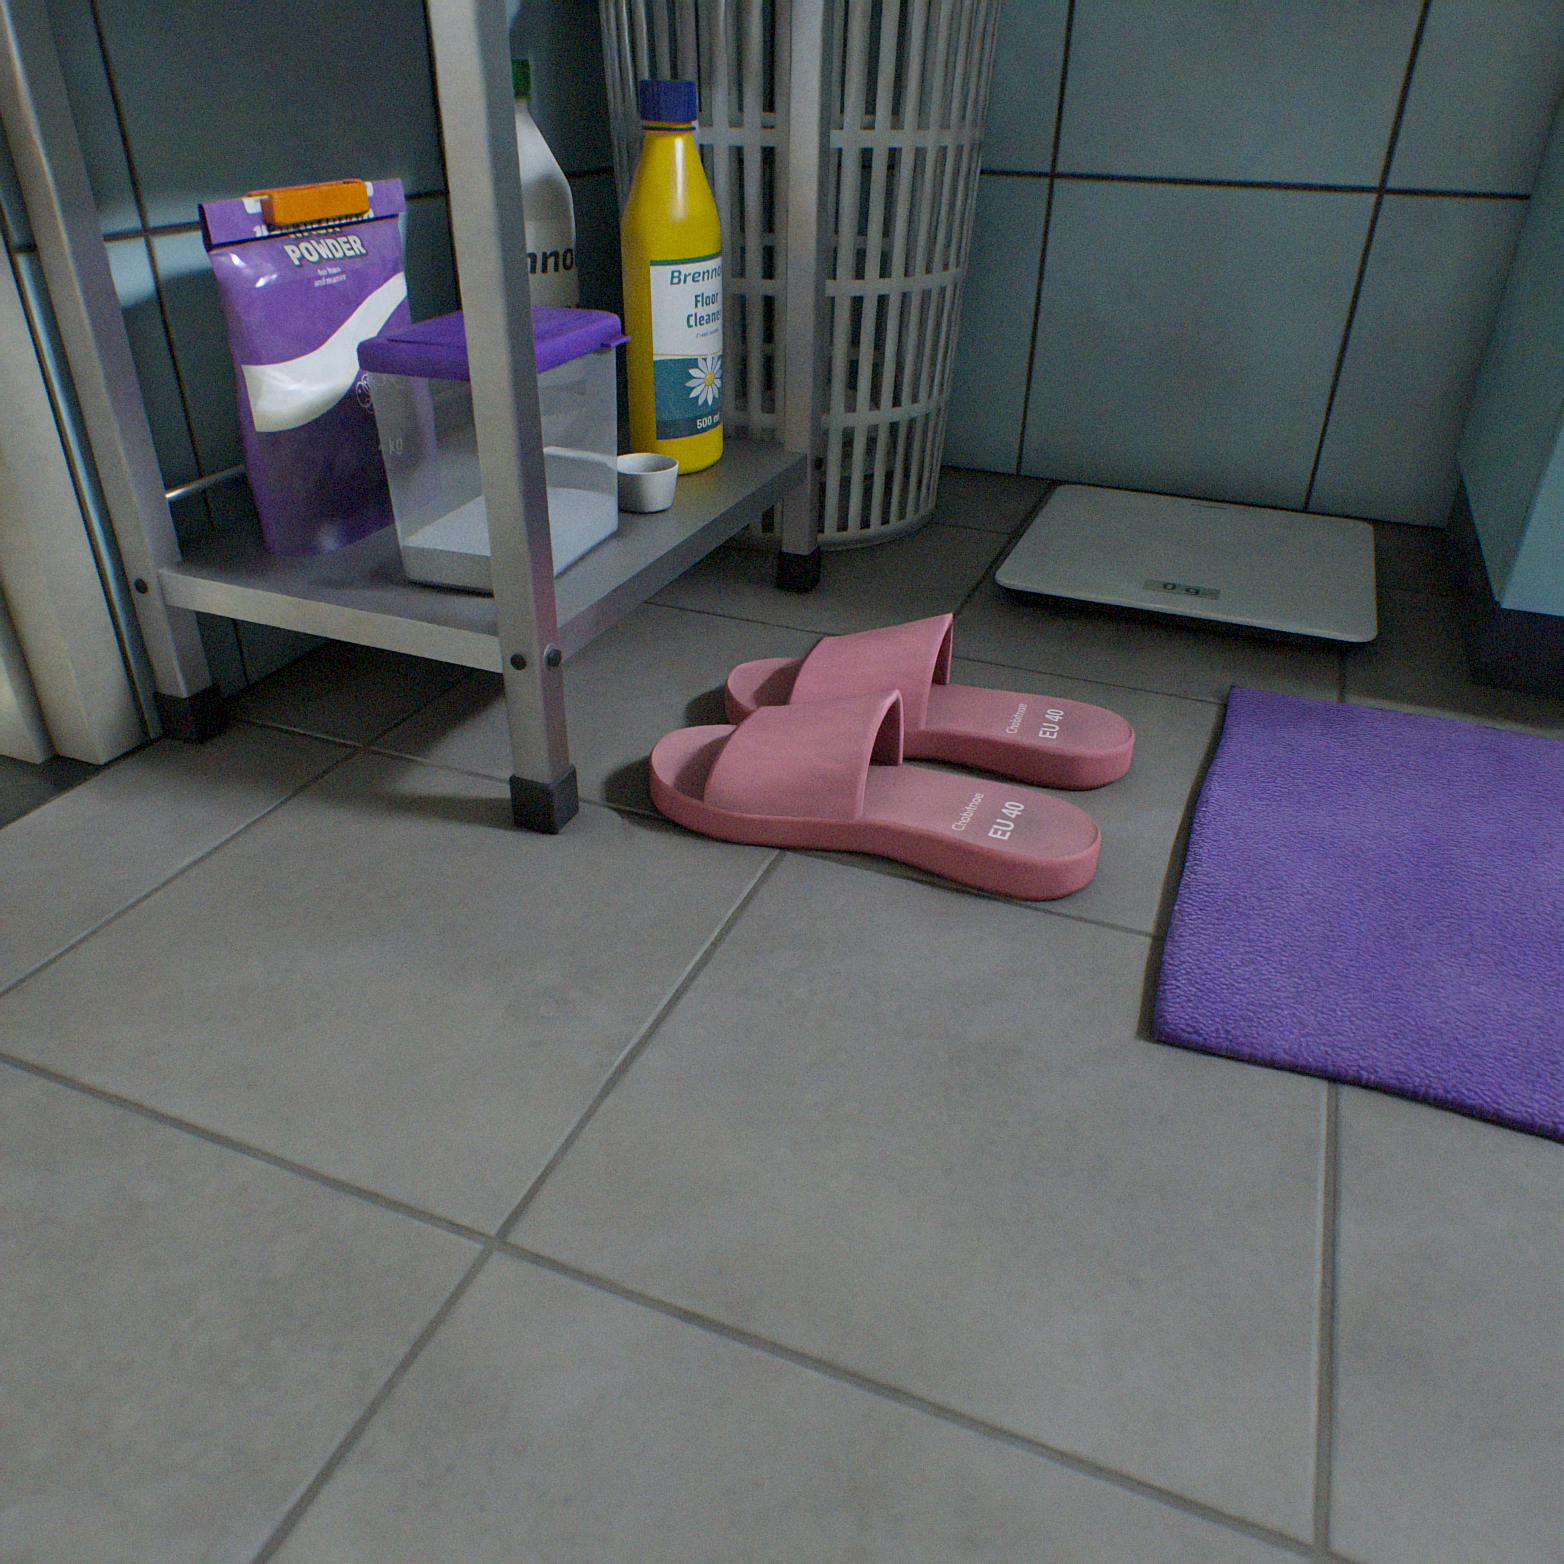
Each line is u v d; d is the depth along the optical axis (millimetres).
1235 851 701
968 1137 523
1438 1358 437
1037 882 663
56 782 764
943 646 826
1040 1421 414
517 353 590
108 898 661
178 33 720
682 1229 480
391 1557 374
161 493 741
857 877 689
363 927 642
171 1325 441
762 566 1107
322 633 721
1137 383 1266
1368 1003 592
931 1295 456
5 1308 445
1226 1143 523
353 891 670
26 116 624
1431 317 1142
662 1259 468
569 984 606
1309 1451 407
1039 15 1147
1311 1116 537
